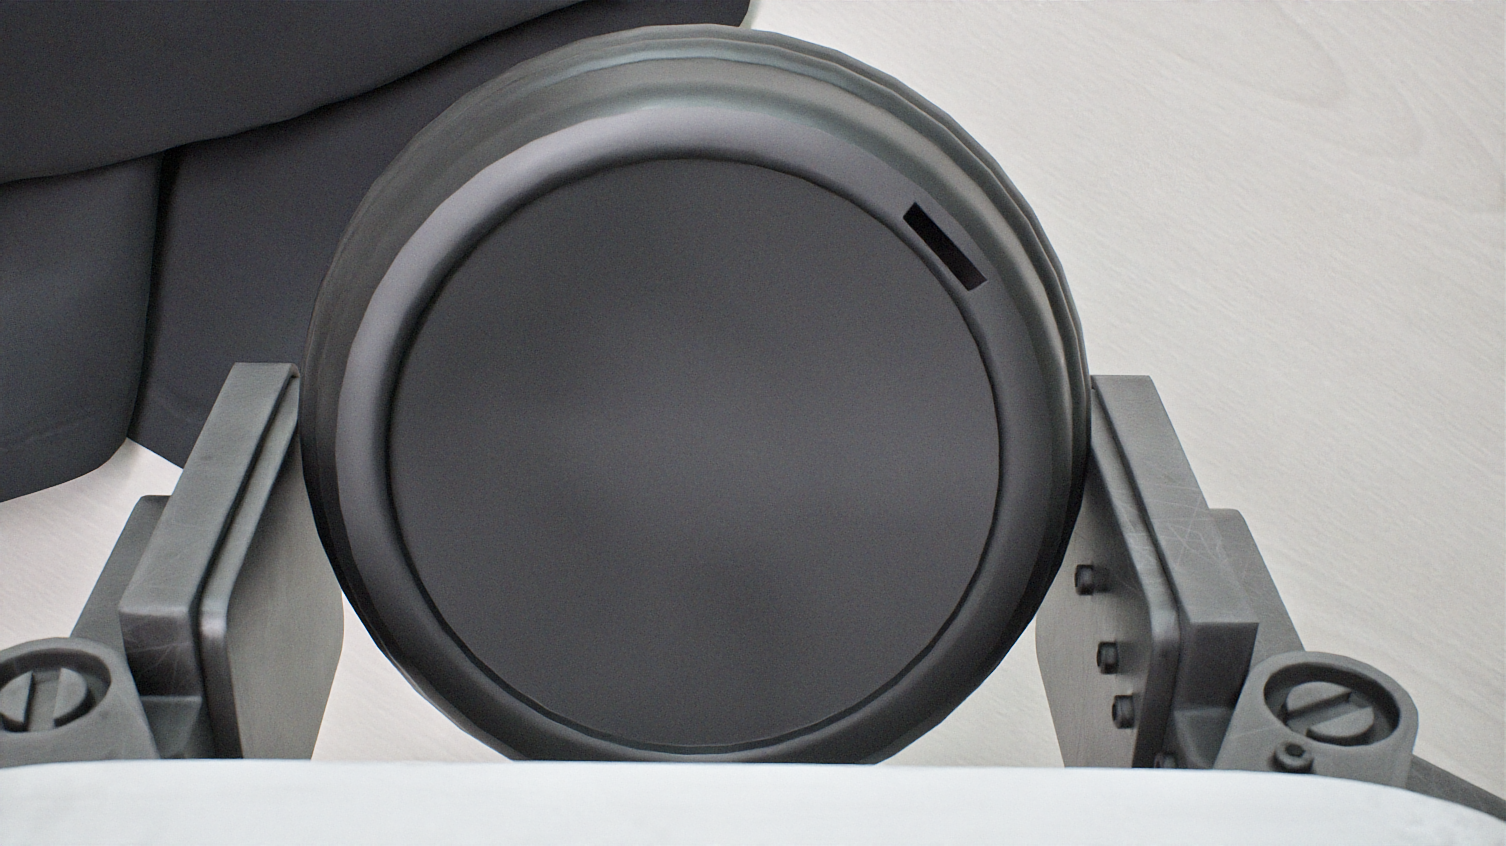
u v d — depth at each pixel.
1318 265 0.317
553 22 0.307
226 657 0.130
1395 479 0.321
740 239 0.136
